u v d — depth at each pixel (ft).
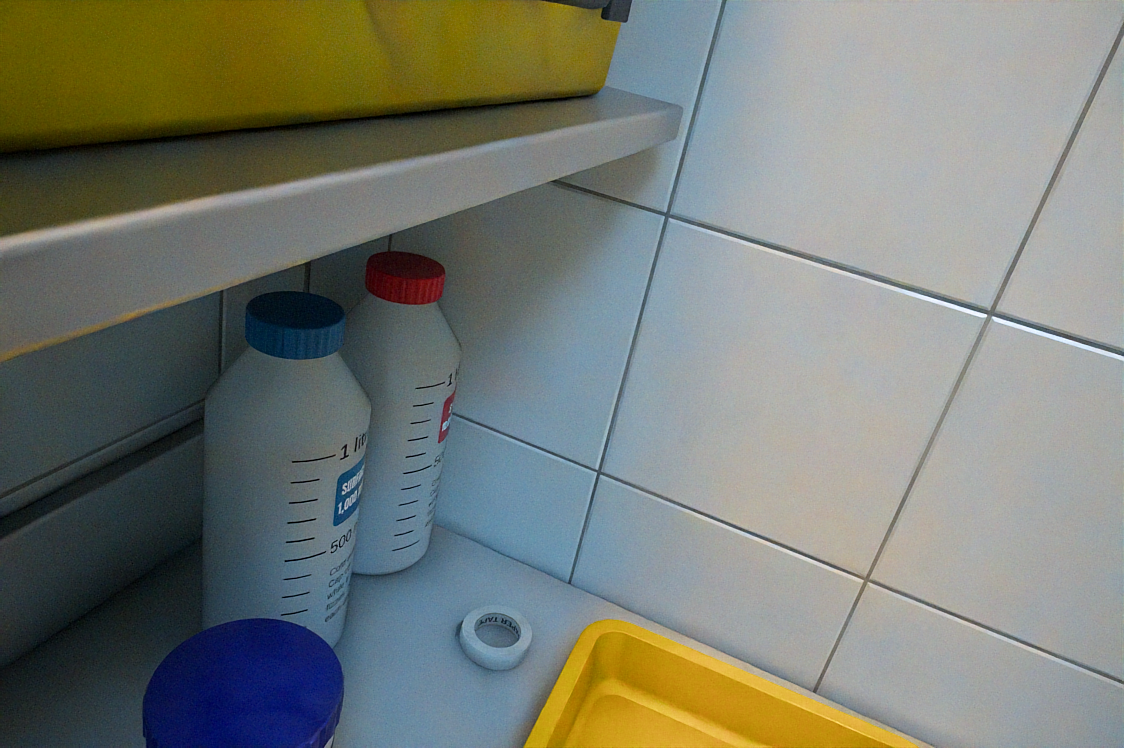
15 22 0.431
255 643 1.251
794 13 1.469
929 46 1.408
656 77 1.597
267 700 1.164
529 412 1.971
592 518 2.004
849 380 1.654
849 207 1.544
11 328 0.385
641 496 1.931
